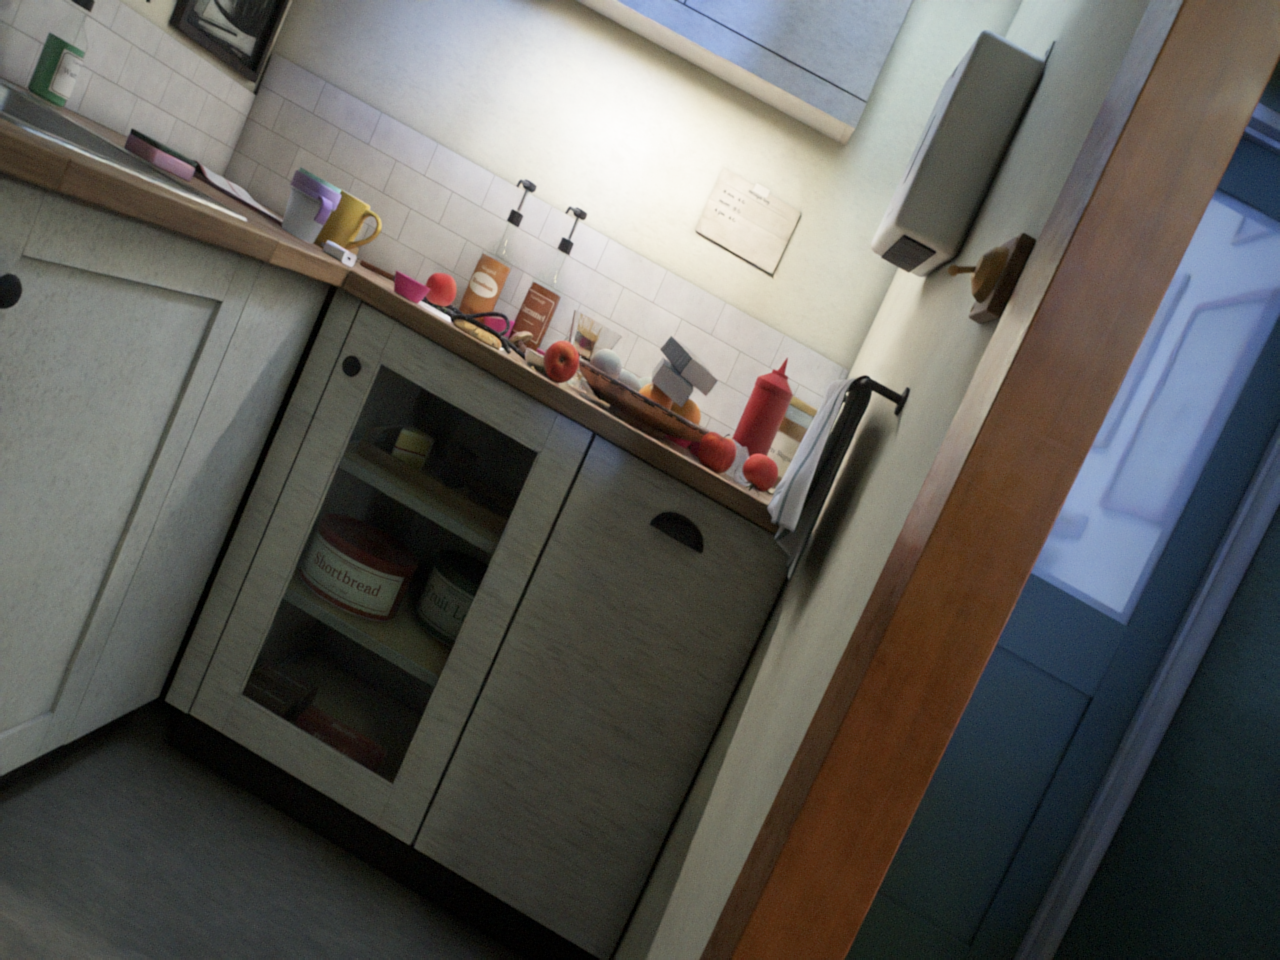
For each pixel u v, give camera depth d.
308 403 1.913
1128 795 2.369
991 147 1.593
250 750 2.003
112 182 1.136
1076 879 2.387
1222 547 2.380
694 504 1.861
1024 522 0.968
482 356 1.852
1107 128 1.002
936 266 1.719
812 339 2.386
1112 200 0.950
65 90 1.698
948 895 2.504
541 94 2.415
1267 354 2.378
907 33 2.340
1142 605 2.424
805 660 1.371
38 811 1.653
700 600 1.867
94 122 1.950
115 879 1.602
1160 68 0.942
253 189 2.471
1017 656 2.467
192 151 2.313
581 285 2.414
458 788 1.919
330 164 2.452
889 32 2.022
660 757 1.885
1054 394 0.961
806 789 1.008
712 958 1.081
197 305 1.498
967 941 2.505
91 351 1.301
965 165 1.597
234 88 2.364
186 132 2.262
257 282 1.625
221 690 1.950
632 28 2.370
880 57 2.026
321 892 1.839
